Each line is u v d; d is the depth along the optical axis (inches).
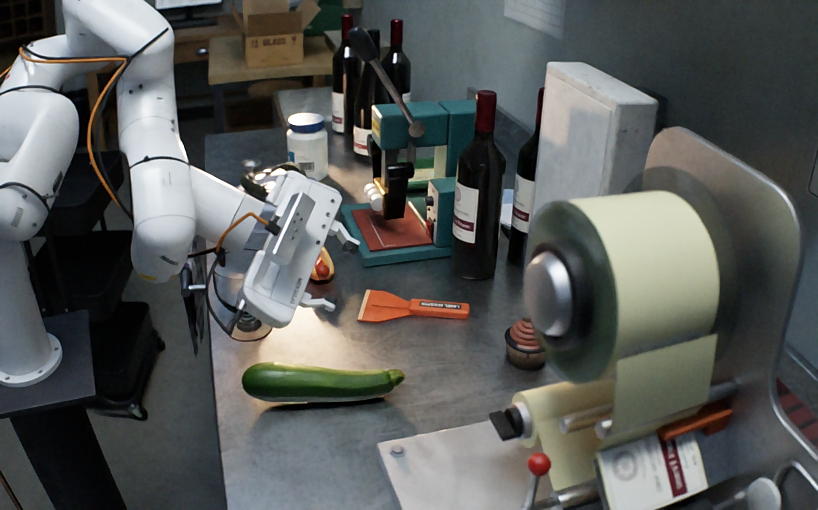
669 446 20.62
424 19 84.38
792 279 17.98
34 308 30.35
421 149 61.39
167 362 85.12
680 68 37.71
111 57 28.56
